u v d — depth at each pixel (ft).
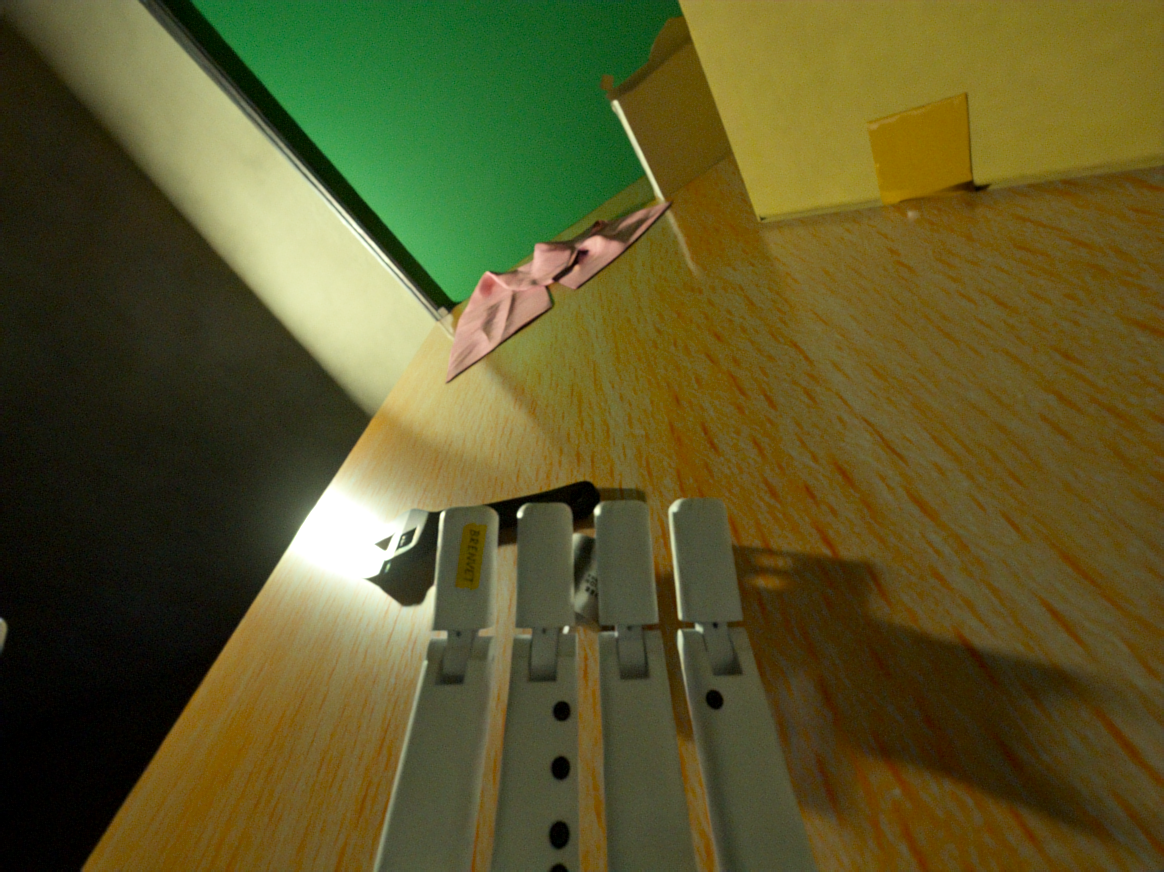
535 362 1.398
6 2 2.101
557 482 0.876
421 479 1.273
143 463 4.229
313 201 2.686
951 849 0.301
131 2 2.103
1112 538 0.363
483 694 0.292
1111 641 0.325
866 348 0.659
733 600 0.318
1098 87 0.561
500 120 2.270
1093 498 0.388
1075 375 0.466
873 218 0.883
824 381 0.661
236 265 2.950
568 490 0.795
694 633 0.320
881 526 0.474
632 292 1.341
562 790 0.248
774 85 0.864
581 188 2.474
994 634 0.364
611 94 1.704
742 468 0.636
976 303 0.601
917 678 0.373
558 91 2.188
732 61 0.890
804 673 0.422
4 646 7.154
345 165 2.414
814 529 0.514
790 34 0.777
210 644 6.943
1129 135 0.571
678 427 0.781
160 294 3.091
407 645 0.791
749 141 0.998
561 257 1.978
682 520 0.341
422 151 2.366
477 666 0.300
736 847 0.228
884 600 0.426
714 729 0.268
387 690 0.739
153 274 2.996
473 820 0.256
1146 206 0.554
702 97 1.650
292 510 4.675
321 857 0.585
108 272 2.989
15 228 2.802
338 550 1.261
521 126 2.286
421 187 2.482
